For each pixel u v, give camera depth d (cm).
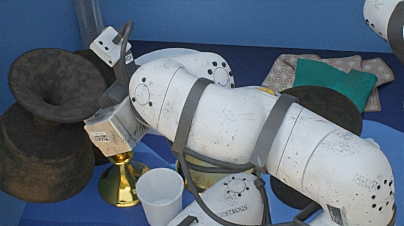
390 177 77.8
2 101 127.7
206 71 88.2
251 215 97.8
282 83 156.8
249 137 79.7
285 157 79.7
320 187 77.5
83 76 106.8
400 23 86.6
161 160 145.9
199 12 161.9
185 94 82.2
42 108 100.2
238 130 79.4
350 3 154.3
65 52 108.0
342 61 158.1
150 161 145.9
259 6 158.3
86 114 101.6
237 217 96.6
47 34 146.3
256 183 99.0
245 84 158.3
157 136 150.1
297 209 135.8
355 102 150.0
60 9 152.5
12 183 107.5
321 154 77.5
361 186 75.7
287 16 159.0
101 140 95.5
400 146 144.2
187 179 82.6
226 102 80.4
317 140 78.4
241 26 162.8
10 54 129.7
